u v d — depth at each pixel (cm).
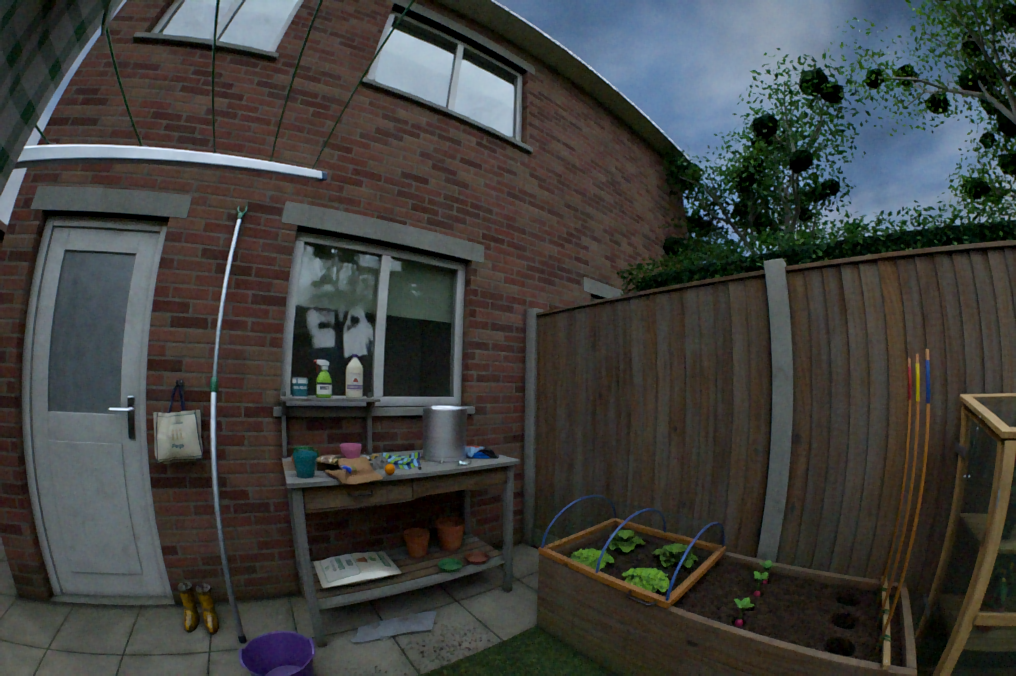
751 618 93.6
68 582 73.1
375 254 210.0
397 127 204.9
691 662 92.5
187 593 106.5
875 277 101.6
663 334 187.3
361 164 190.8
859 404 107.7
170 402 118.8
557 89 314.0
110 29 60.8
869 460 101.9
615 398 211.7
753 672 75.0
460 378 246.1
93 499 94.9
